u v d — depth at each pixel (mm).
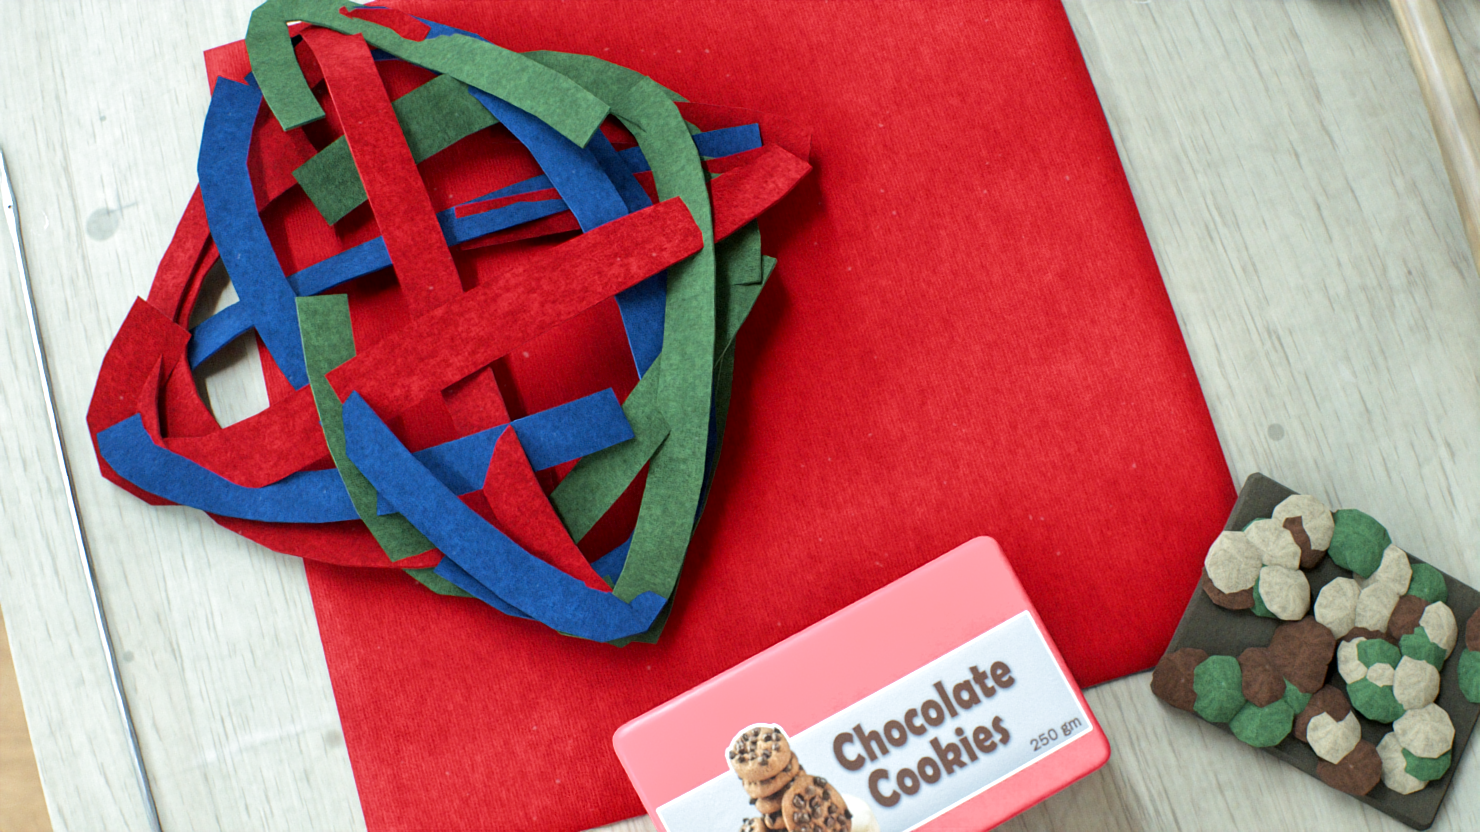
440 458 556
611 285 564
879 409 593
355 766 563
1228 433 594
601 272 564
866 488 586
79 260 610
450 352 556
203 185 583
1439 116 600
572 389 595
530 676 571
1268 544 565
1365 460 591
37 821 1437
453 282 572
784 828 512
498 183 613
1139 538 582
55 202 615
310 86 615
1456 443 593
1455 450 592
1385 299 606
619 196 580
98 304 605
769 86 622
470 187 613
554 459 554
